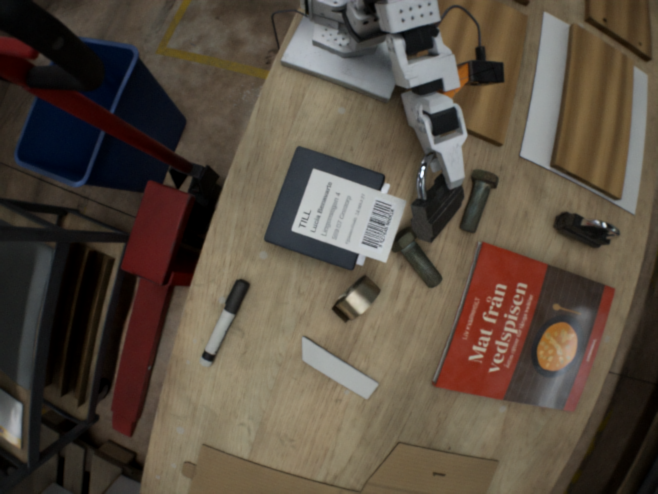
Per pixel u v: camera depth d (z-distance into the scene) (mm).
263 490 475
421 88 334
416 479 475
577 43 473
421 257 458
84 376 1083
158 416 480
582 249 485
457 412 480
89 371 1113
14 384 768
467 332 465
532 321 466
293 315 484
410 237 449
